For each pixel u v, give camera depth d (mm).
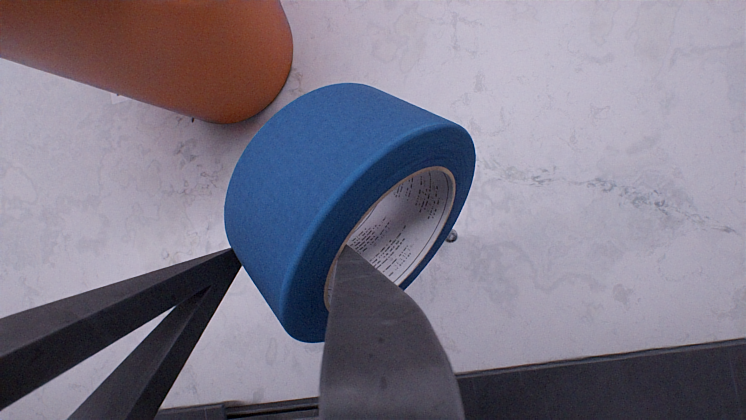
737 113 293
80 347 58
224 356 361
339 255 93
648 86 302
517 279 319
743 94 292
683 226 299
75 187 385
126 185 376
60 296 388
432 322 330
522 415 275
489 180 322
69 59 173
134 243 375
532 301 317
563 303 314
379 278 70
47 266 391
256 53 265
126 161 375
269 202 83
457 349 327
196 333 91
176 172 367
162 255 370
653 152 302
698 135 297
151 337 84
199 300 93
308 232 73
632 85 304
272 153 88
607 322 309
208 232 362
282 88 350
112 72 195
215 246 361
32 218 393
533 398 274
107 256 380
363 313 54
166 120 368
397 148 78
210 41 214
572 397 270
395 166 82
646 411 263
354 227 86
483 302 324
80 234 384
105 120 379
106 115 378
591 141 309
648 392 262
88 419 68
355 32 339
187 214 366
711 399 256
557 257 314
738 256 294
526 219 318
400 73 333
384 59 335
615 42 306
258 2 240
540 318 317
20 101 394
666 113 301
